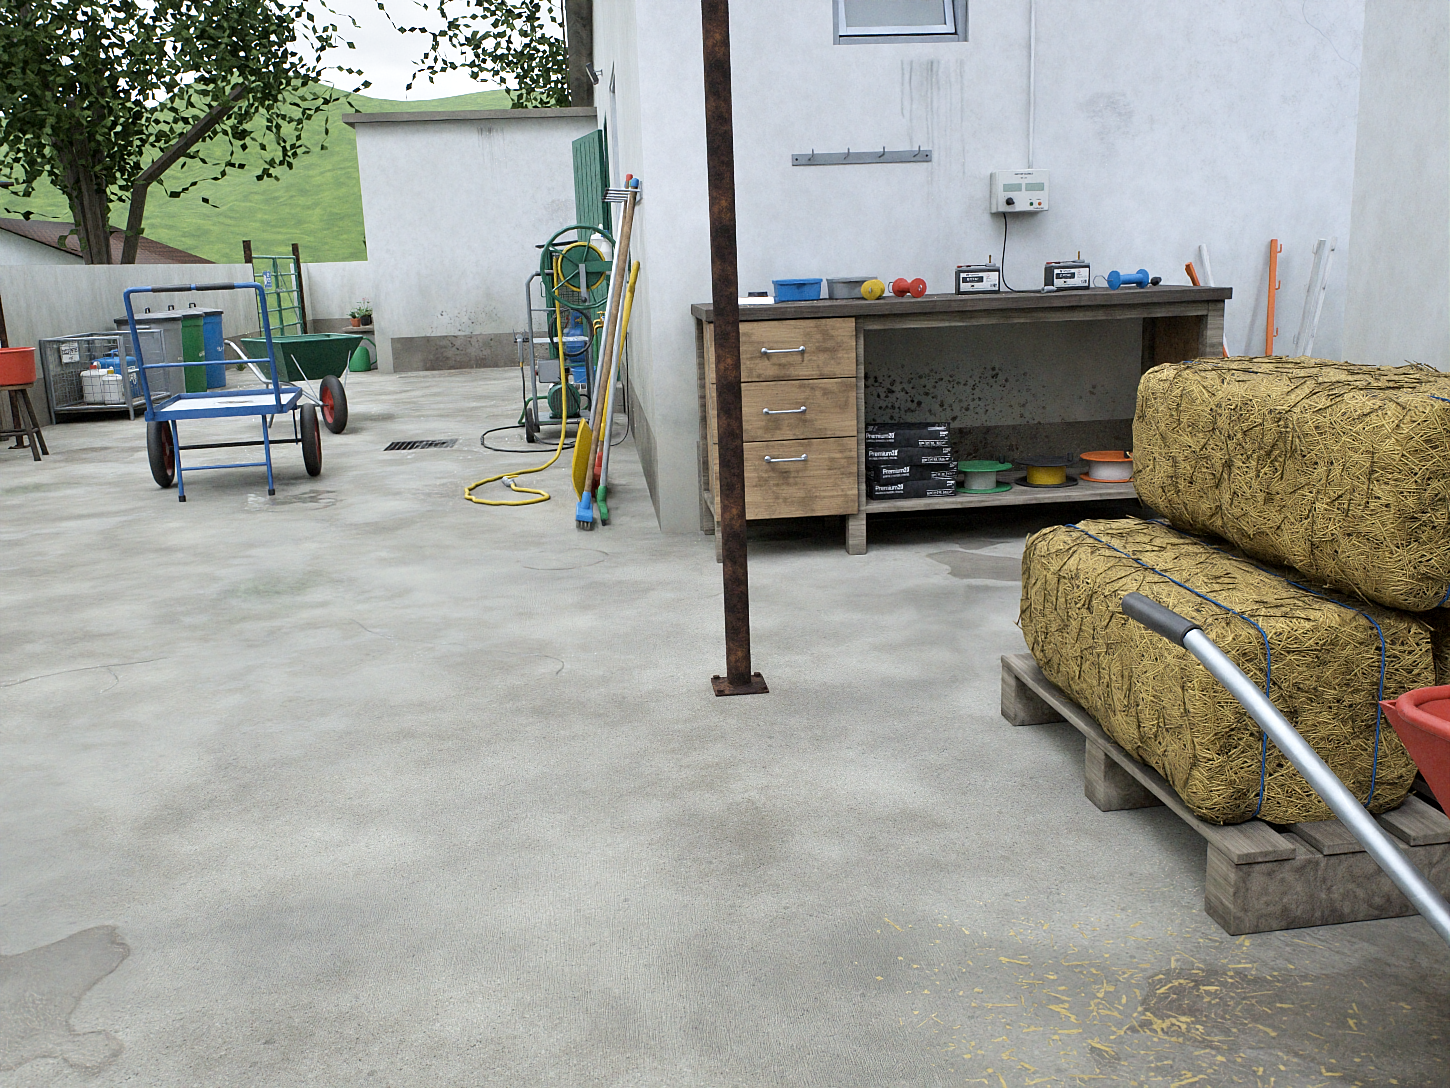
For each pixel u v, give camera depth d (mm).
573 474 5437
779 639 3530
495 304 13047
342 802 2559
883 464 4527
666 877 2198
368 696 3188
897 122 4709
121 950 2027
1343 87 4854
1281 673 1949
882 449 4516
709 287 4765
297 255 18213
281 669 3432
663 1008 1814
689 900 2116
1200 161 4857
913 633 3538
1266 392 2193
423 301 12966
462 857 2301
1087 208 4850
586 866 2249
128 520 5630
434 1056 1724
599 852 2300
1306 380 2135
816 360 4290
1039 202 4734
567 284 6394
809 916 2051
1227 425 2273
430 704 3113
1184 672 1975
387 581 4353
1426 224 2748
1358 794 2006
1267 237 4947
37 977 1958
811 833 2343
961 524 4904
